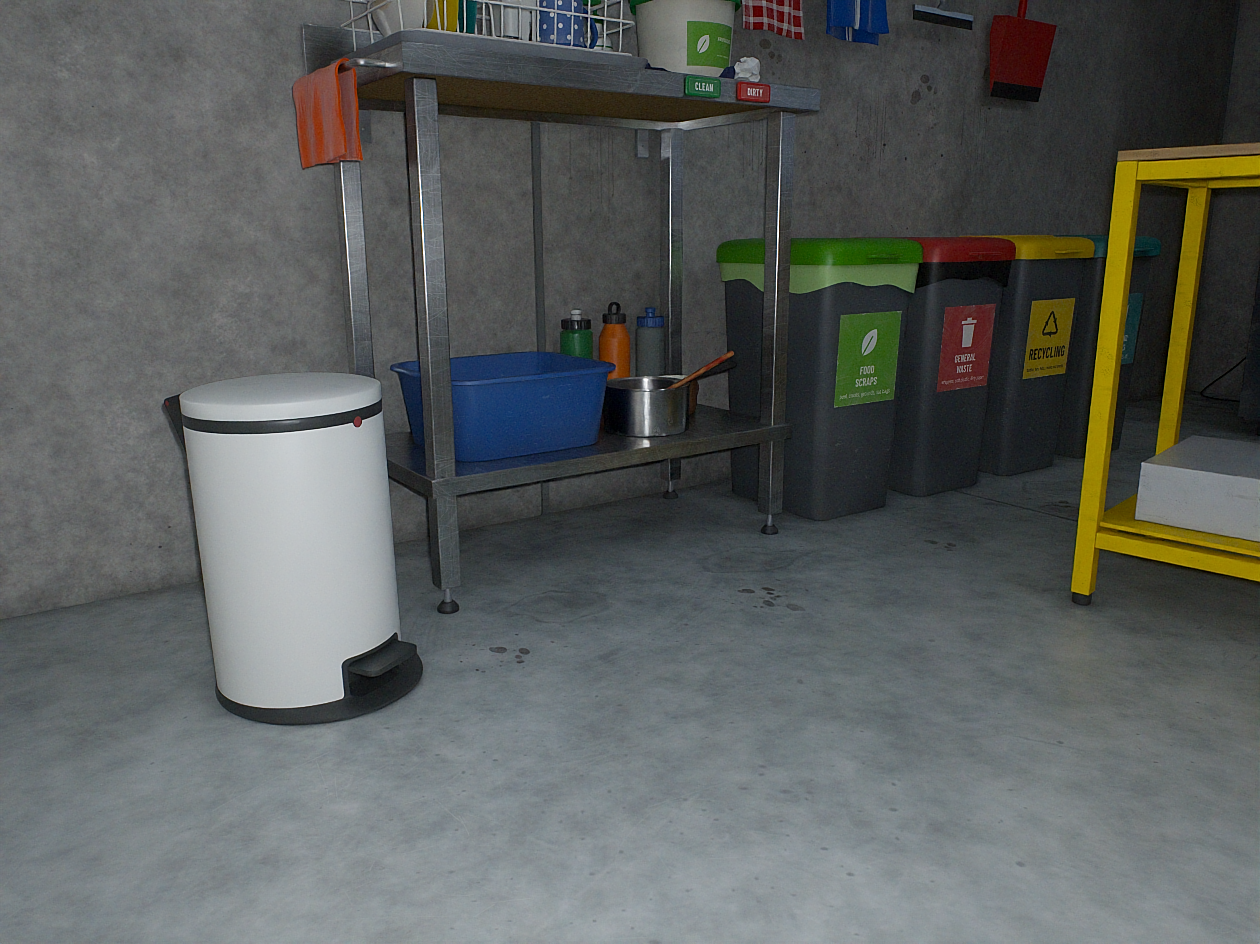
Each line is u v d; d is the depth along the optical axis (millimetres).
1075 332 2649
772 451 1996
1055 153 3074
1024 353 2437
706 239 2327
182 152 1641
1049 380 2527
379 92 1715
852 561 1875
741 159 2343
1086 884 941
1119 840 1009
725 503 2286
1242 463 1586
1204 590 1712
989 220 2944
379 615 1325
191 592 1733
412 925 891
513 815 1059
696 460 2441
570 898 926
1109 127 3220
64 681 1387
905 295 2117
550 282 2103
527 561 1887
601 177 2125
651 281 2256
